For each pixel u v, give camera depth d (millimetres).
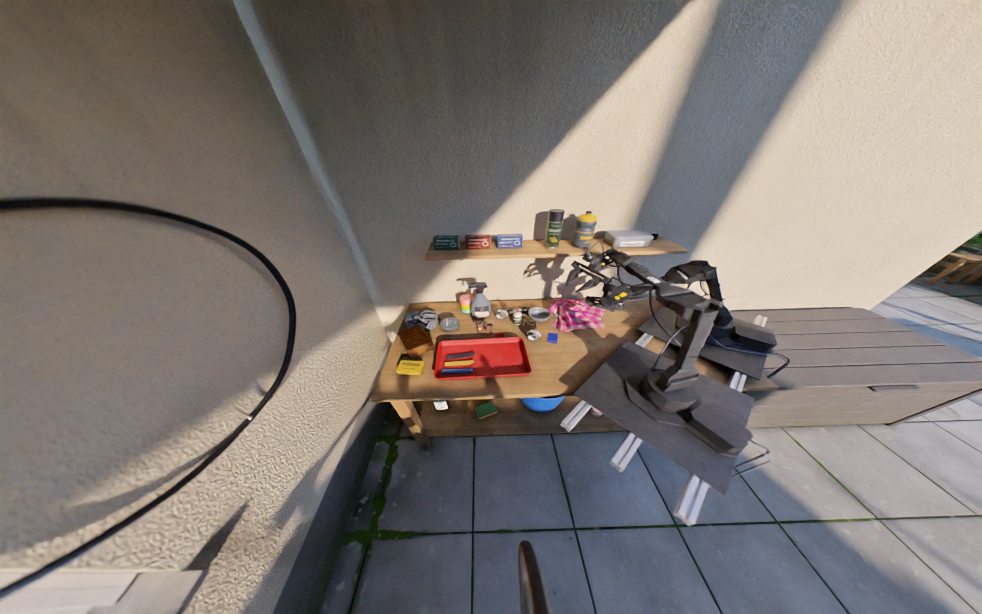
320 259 951
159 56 493
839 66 763
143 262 456
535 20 686
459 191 986
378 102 796
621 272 1274
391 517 1069
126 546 418
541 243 1086
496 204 1024
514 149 893
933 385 1021
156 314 470
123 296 429
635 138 879
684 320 1115
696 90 794
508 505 1095
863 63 760
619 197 1017
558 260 1216
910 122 865
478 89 780
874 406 1189
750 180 984
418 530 1031
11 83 334
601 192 1002
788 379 1039
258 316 681
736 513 1056
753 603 853
